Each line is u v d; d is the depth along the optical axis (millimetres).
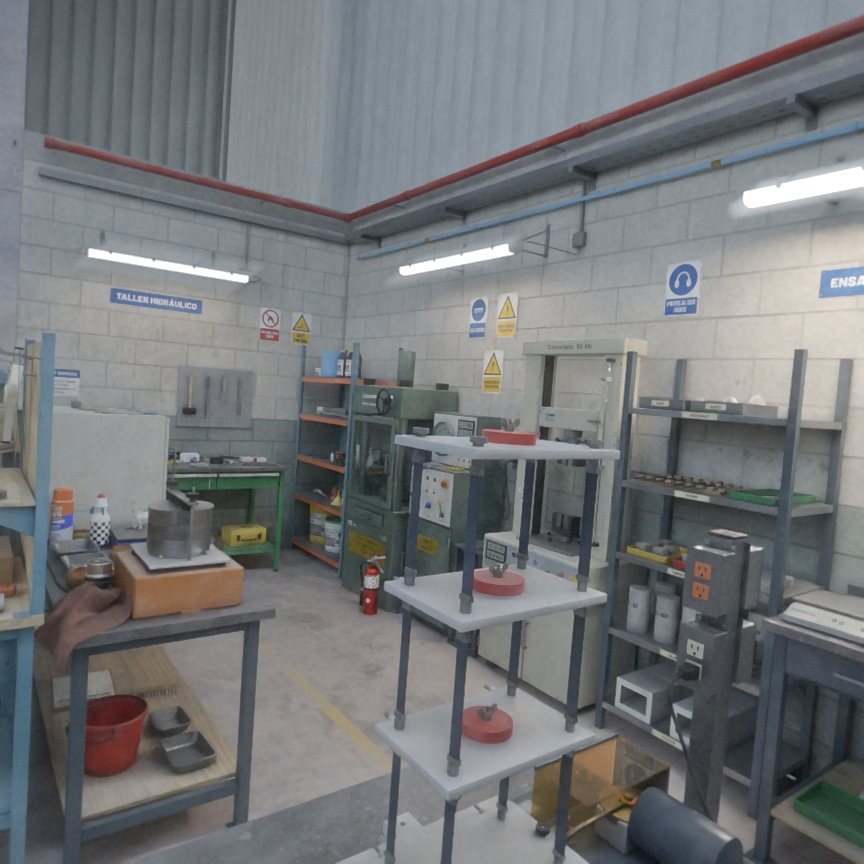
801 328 2764
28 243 4585
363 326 5841
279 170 7720
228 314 5468
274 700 3078
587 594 874
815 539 2692
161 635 1920
